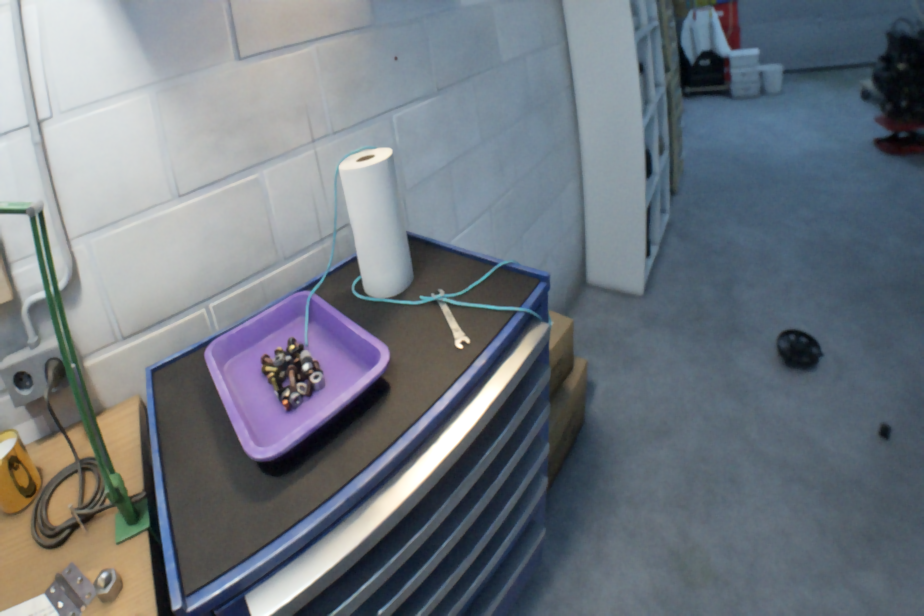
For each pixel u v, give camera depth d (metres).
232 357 0.603
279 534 0.298
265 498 0.341
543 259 1.494
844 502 0.374
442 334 0.540
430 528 0.356
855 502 0.356
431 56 1.105
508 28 1.357
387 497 0.341
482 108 1.241
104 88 0.624
